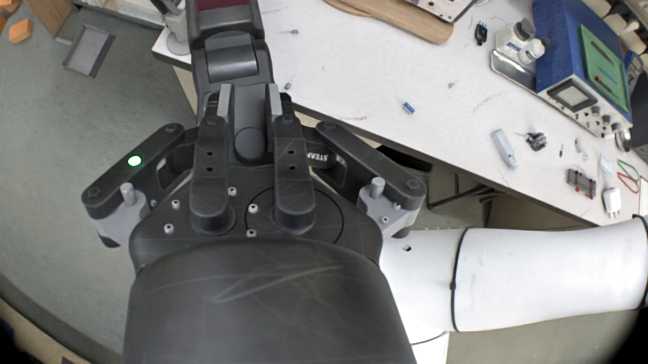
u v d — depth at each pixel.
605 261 0.198
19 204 1.056
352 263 0.068
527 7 0.827
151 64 1.370
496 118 0.678
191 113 1.350
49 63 1.259
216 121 0.143
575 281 0.211
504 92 0.705
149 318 0.051
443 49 0.698
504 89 0.707
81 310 1.008
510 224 1.296
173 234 0.092
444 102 0.659
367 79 0.637
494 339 1.310
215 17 0.207
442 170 1.500
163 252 0.085
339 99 0.614
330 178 0.150
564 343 1.364
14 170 1.088
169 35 0.579
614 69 0.645
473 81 0.691
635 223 0.200
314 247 0.066
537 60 0.739
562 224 0.980
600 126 0.693
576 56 0.607
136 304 0.057
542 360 1.310
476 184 1.518
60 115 1.215
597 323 1.446
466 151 0.639
